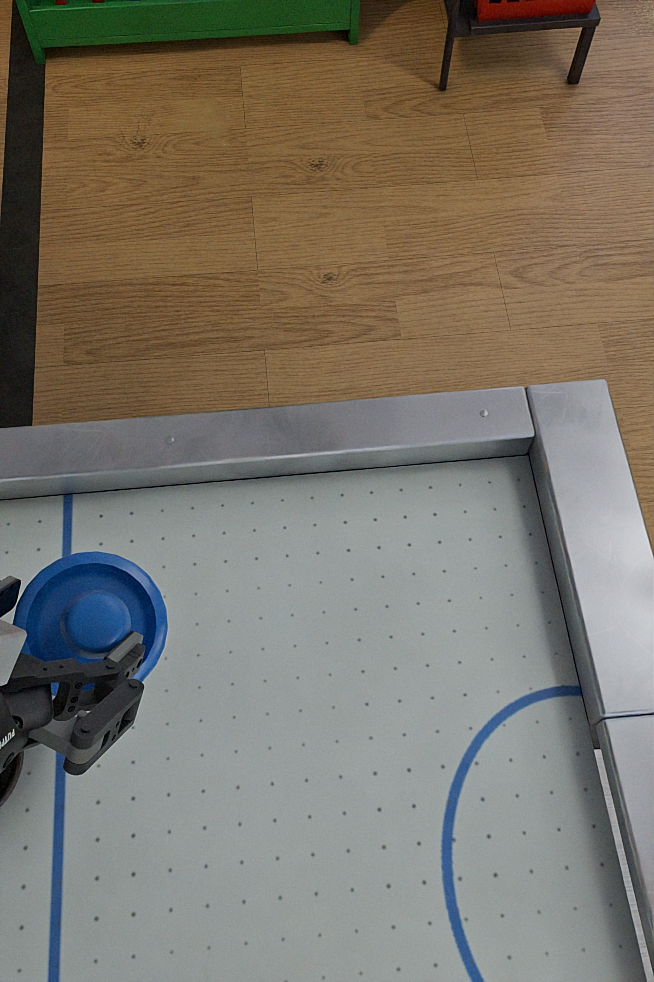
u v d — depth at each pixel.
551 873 0.645
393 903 0.636
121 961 0.621
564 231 1.873
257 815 0.660
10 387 1.702
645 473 1.636
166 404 1.694
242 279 1.818
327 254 1.846
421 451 0.761
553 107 2.022
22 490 0.754
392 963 0.621
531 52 2.095
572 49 2.099
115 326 1.768
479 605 0.729
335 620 0.723
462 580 0.738
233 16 2.009
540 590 0.735
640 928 0.760
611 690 0.665
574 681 0.703
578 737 0.685
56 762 0.676
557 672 0.706
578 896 0.639
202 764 0.675
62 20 1.981
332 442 0.752
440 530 0.757
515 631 0.720
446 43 1.929
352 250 1.851
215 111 2.014
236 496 0.769
